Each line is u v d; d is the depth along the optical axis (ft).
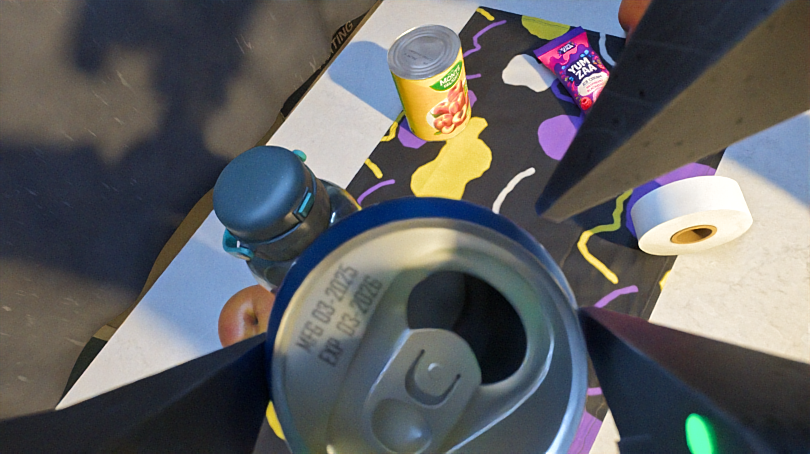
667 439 0.189
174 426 0.208
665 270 1.370
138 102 1.544
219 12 1.647
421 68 1.519
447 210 0.290
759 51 0.181
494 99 1.808
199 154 1.823
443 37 1.558
